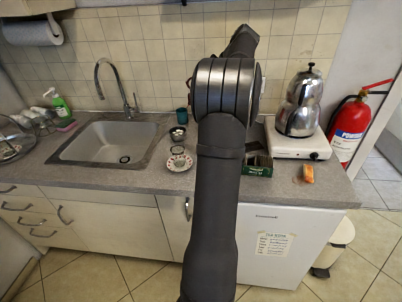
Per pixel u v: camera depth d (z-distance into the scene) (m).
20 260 1.393
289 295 1.279
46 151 1.038
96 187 0.863
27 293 1.363
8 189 1.000
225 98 0.278
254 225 0.882
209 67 0.285
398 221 1.614
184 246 1.172
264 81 1.073
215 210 0.310
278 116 0.911
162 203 0.939
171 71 1.115
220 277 0.314
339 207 0.742
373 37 0.911
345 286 1.300
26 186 1.003
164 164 0.918
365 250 1.460
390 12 0.851
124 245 1.269
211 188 0.307
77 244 1.356
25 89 1.312
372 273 1.347
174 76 1.130
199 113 0.299
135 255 1.341
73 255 1.543
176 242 1.155
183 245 1.166
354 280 1.323
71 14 1.006
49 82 1.257
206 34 0.982
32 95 1.334
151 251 1.271
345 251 1.462
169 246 1.200
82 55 1.125
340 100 1.101
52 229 1.265
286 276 1.148
